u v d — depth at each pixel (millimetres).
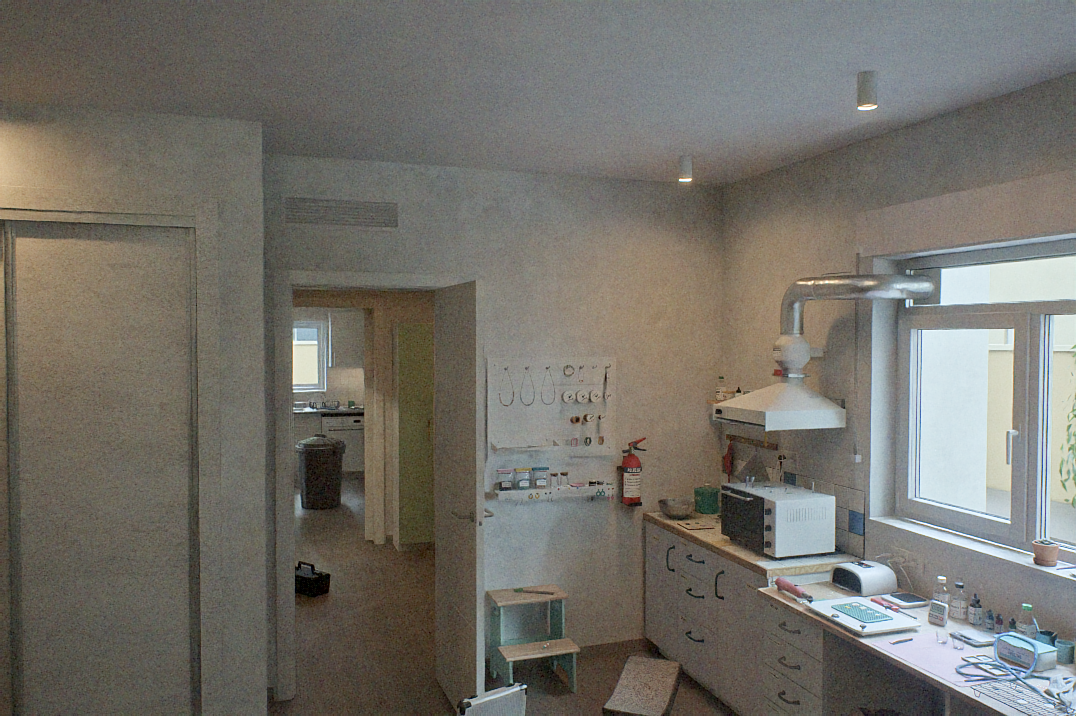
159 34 2439
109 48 2558
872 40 2482
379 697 4150
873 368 3701
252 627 3476
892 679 3252
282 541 4089
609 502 4684
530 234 4482
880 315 3705
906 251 3490
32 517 3215
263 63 2697
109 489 3302
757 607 3669
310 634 5027
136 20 2331
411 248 4271
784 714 3373
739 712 3958
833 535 3783
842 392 3886
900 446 3701
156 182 3306
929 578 3390
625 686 3789
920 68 2740
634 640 4748
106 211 3239
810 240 4102
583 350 4604
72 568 3266
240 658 3463
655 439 4768
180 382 3376
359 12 2272
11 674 3197
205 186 3366
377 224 4210
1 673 3229
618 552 4711
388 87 2954
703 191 4825
